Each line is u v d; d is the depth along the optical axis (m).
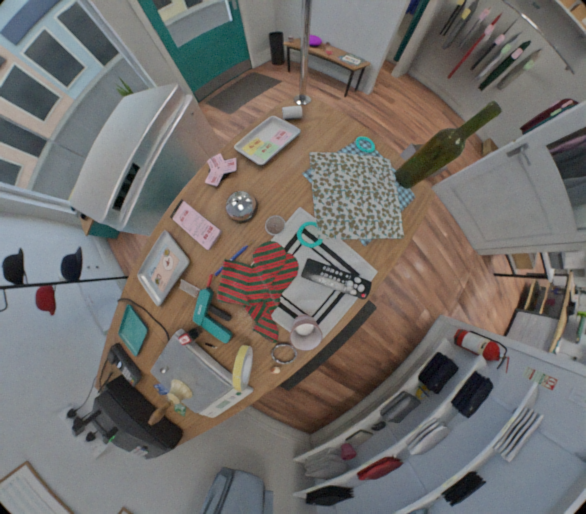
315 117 0.417
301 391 1.278
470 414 0.370
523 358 0.324
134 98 0.389
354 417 1.128
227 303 0.401
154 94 0.384
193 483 0.320
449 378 0.681
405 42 0.835
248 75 1.411
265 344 0.396
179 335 0.362
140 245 1.347
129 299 0.397
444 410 0.478
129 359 0.386
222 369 0.375
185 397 0.319
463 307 1.276
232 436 0.818
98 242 1.198
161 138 0.460
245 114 1.382
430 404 0.694
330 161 0.408
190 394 0.334
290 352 0.394
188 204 0.410
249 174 0.412
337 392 1.271
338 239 0.401
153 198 0.550
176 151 0.554
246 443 0.818
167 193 0.621
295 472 0.702
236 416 1.048
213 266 0.404
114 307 0.905
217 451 0.619
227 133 1.375
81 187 0.375
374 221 0.397
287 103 0.421
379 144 0.411
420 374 0.806
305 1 0.101
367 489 0.399
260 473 0.591
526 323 0.925
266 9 0.661
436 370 0.726
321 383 1.279
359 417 1.091
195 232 0.392
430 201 0.403
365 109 1.371
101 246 1.217
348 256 0.399
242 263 0.401
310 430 1.251
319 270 0.375
